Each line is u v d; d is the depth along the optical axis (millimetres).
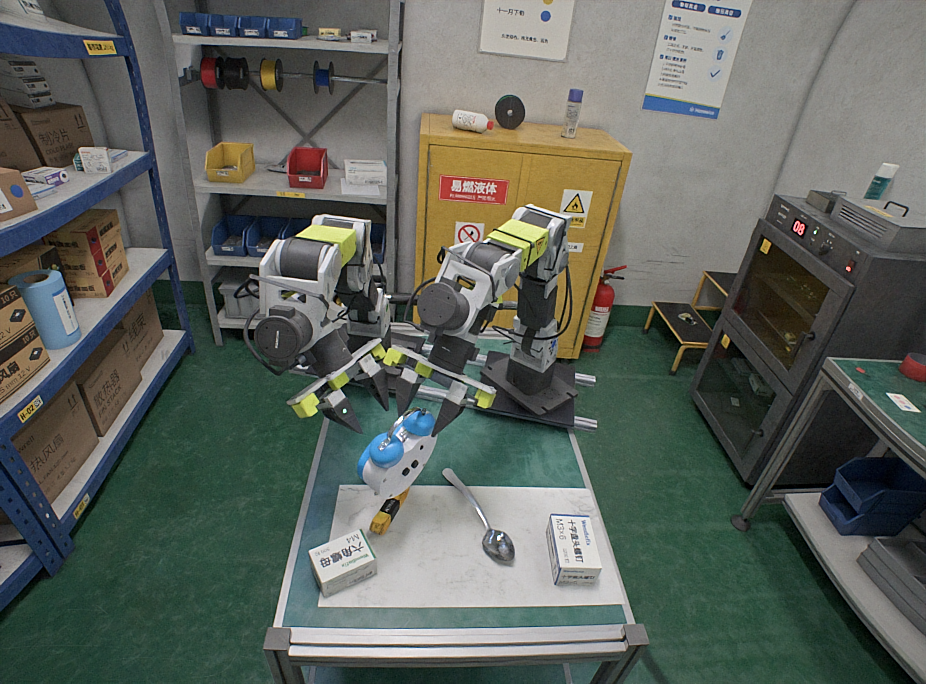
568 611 721
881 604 1538
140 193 2569
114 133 2393
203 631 1465
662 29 2298
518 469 934
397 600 710
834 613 1703
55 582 1541
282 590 704
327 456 916
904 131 1997
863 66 2197
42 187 1548
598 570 733
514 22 2257
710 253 2974
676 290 3101
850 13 2303
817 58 2399
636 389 2678
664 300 3136
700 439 2402
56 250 1706
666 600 1705
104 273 1868
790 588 1768
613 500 2048
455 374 708
